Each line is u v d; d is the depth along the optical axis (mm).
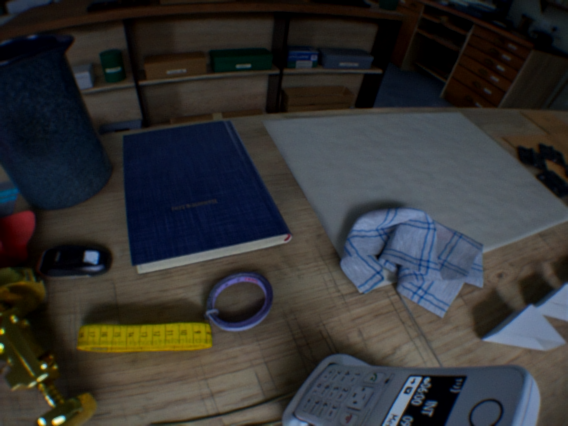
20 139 226
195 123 444
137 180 323
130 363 214
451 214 367
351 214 349
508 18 2212
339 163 410
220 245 278
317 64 1630
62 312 233
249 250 300
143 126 1679
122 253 283
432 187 398
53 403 157
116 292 255
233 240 284
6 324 175
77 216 306
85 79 1221
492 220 368
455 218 363
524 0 1985
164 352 225
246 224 298
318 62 1640
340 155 422
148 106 1607
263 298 270
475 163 453
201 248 274
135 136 377
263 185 337
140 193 311
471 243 330
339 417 143
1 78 182
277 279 284
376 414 125
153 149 362
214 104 1744
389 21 1487
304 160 406
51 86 219
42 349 189
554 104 2135
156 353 223
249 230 293
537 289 299
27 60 188
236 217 302
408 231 324
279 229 300
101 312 239
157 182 324
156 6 1047
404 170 416
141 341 208
